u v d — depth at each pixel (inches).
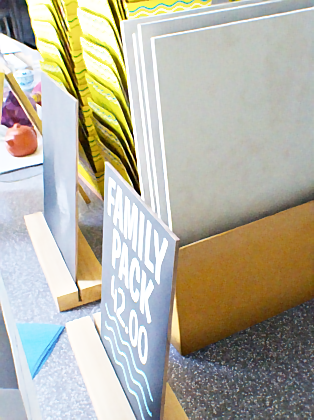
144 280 19.18
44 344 27.73
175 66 21.27
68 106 28.50
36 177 49.69
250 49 22.60
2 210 43.82
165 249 16.94
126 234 20.75
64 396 24.54
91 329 27.02
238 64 22.60
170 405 22.02
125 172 31.46
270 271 26.65
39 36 41.74
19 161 53.35
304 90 24.80
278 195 26.57
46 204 38.03
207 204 24.69
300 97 24.85
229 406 23.02
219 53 21.98
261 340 26.55
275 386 23.76
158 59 20.82
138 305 20.11
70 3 35.60
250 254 25.54
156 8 25.89
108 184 22.55
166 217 25.07
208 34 21.41
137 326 20.47
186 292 24.55
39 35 41.54
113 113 30.95
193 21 21.93
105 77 29.87
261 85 23.56
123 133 31.11
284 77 23.98
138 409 21.32
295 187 26.91
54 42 38.15
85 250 34.31
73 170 28.79
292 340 26.32
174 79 21.47
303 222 26.42
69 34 36.43
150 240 18.20
